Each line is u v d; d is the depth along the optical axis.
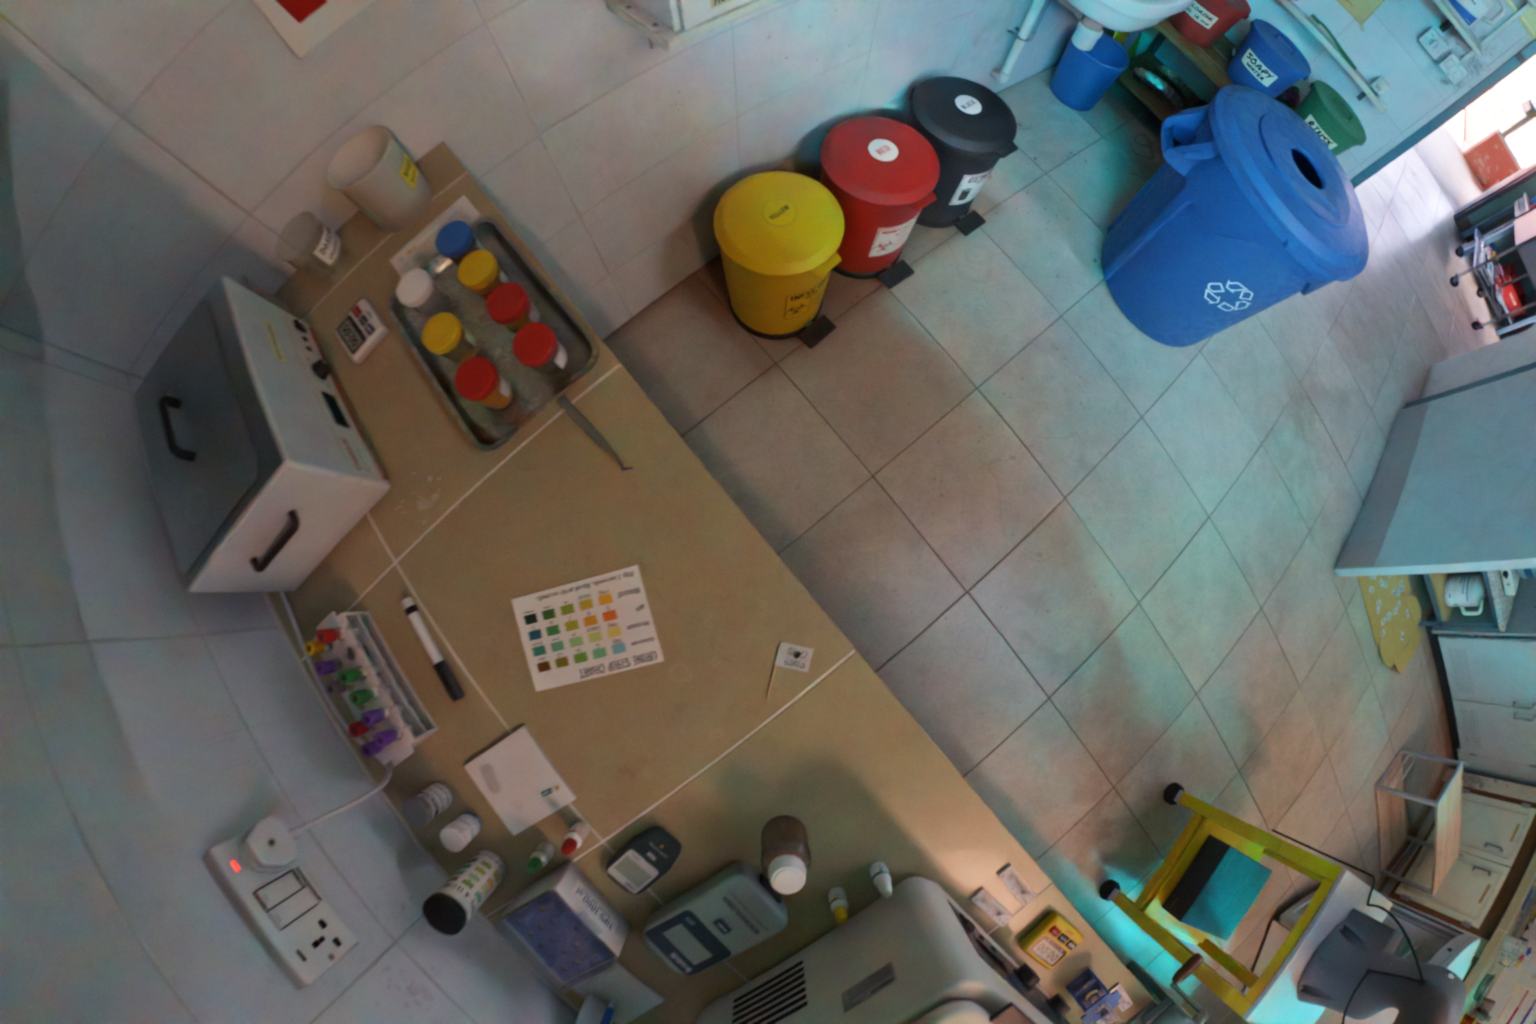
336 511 0.523
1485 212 1.442
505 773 0.554
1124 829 1.387
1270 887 1.346
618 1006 0.520
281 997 0.245
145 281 0.412
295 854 0.342
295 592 0.577
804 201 1.134
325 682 0.566
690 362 1.519
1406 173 1.759
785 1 0.802
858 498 1.485
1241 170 0.853
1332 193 0.823
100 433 0.386
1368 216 1.677
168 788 0.287
